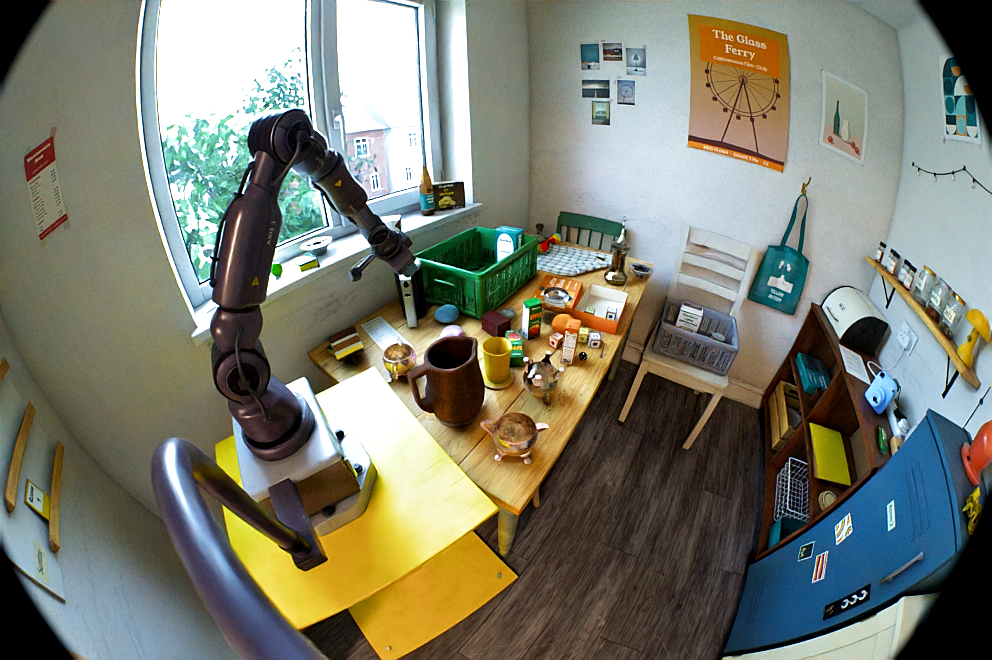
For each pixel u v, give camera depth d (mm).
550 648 625
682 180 1225
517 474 555
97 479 263
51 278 185
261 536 380
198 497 82
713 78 872
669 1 761
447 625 712
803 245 935
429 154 1273
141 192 366
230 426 713
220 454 515
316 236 988
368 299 1076
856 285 767
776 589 404
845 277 808
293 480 342
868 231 632
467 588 841
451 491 506
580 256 1442
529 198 1798
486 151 1343
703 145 1073
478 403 631
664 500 1073
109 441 349
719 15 663
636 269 1236
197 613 288
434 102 1164
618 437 1403
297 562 242
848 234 729
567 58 1227
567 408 691
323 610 293
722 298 1342
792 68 581
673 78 993
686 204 1268
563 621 712
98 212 277
